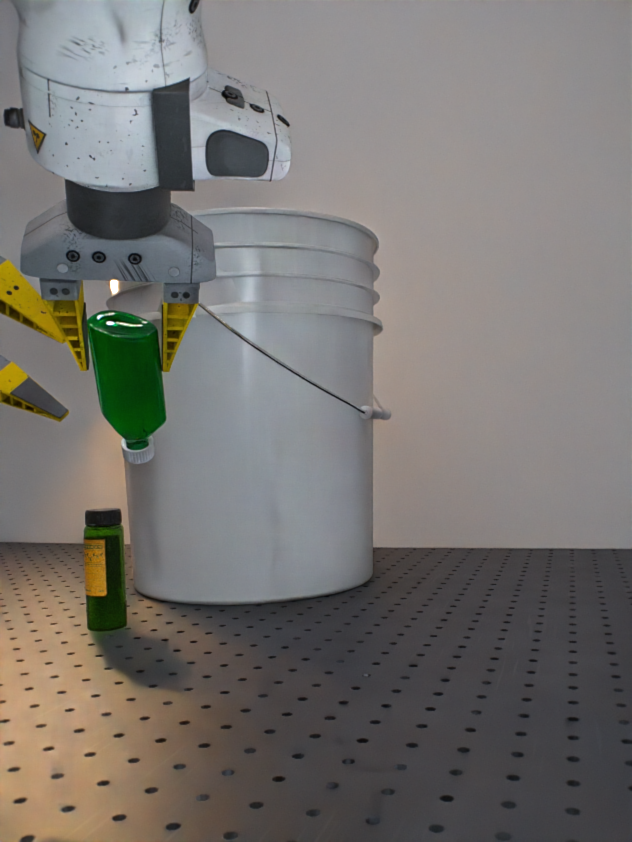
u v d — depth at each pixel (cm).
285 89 108.3
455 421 99.6
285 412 69.7
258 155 36.0
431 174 101.1
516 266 97.3
